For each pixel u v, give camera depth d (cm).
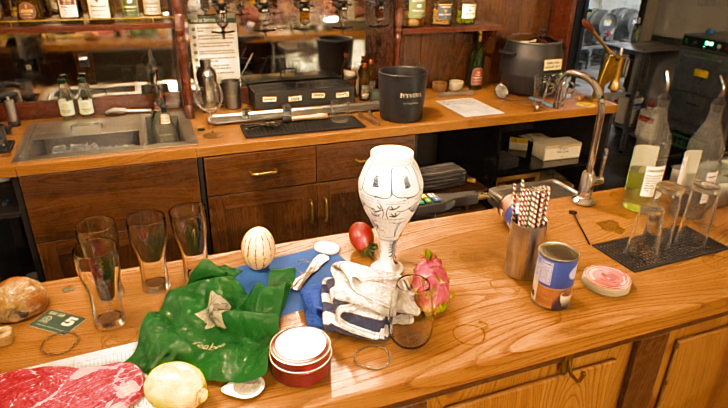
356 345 100.0
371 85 283.5
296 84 261.3
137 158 206.9
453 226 142.3
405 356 97.6
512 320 107.4
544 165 286.1
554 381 121.0
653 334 126.3
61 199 203.2
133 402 86.1
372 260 126.6
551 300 109.4
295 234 244.6
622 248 132.8
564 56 307.5
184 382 82.1
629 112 497.8
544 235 116.5
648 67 541.0
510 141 307.5
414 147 249.8
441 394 108.9
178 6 226.1
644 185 147.5
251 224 235.1
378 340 100.0
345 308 101.0
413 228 141.0
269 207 234.9
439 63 300.6
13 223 257.8
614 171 472.6
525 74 280.8
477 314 108.9
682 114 449.2
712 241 136.7
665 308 111.7
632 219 147.5
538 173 287.8
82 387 87.0
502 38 308.2
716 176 143.6
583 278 119.1
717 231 142.1
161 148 211.7
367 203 112.2
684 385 141.1
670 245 134.5
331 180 240.7
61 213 205.2
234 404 86.9
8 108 228.9
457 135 299.5
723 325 138.7
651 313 110.1
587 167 152.0
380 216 112.4
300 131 229.6
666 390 139.0
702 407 149.0
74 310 108.0
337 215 248.3
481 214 148.8
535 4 306.9
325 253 128.2
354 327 100.0
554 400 123.8
